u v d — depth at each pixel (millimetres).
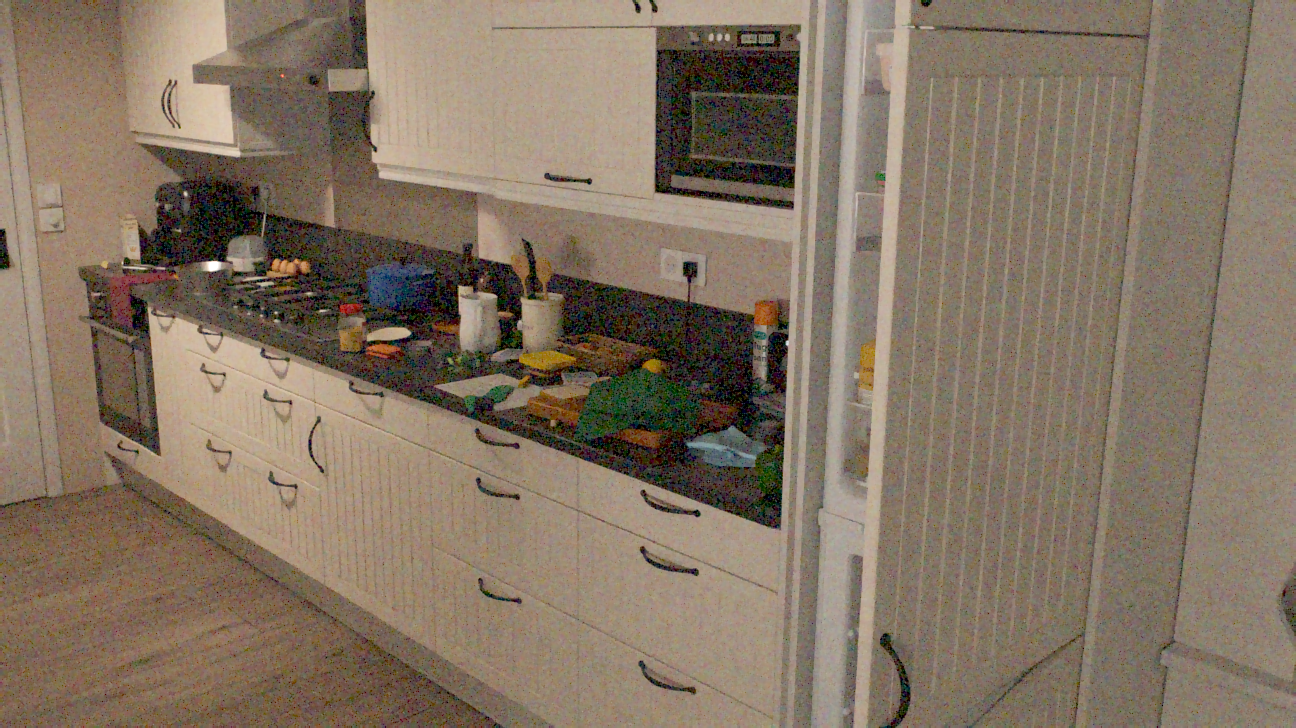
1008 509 1690
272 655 3716
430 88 3382
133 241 4896
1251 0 1890
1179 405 1989
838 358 2310
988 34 1437
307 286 4400
